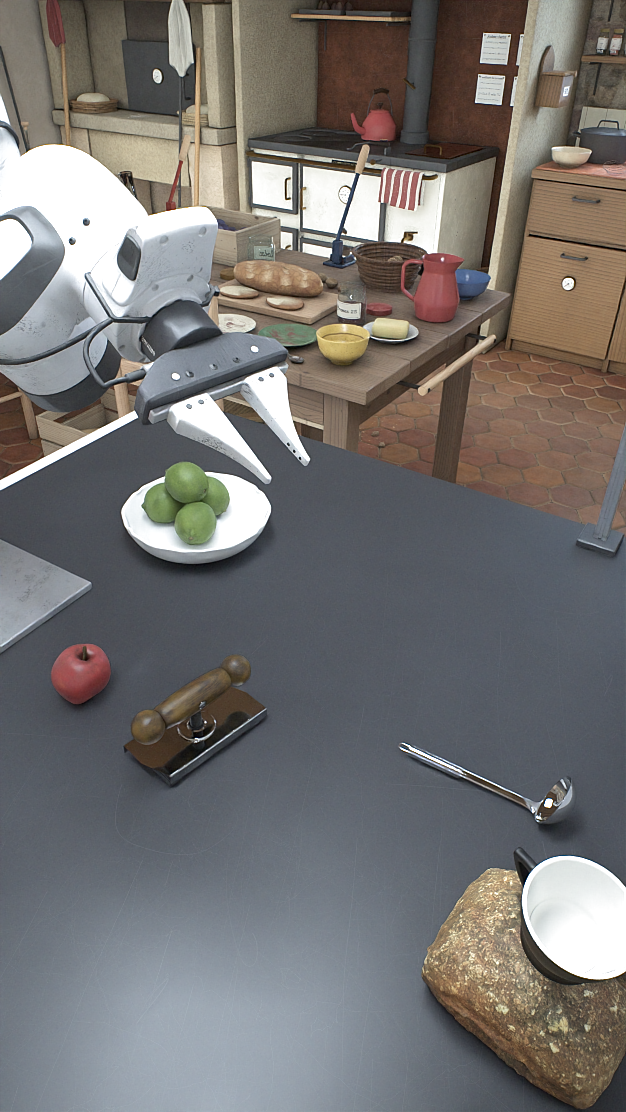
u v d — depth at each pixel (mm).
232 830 780
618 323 3643
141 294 551
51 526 1216
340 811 800
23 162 594
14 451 3052
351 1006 645
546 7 3161
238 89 4003
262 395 574
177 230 522
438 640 1017
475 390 3615
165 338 560
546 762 857
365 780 833
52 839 767
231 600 1076
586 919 608
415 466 3016
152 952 679
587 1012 577
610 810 807
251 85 4045
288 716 905
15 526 1214
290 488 1324
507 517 1263
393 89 4273
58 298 585
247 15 3851
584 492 2880
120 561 1145
